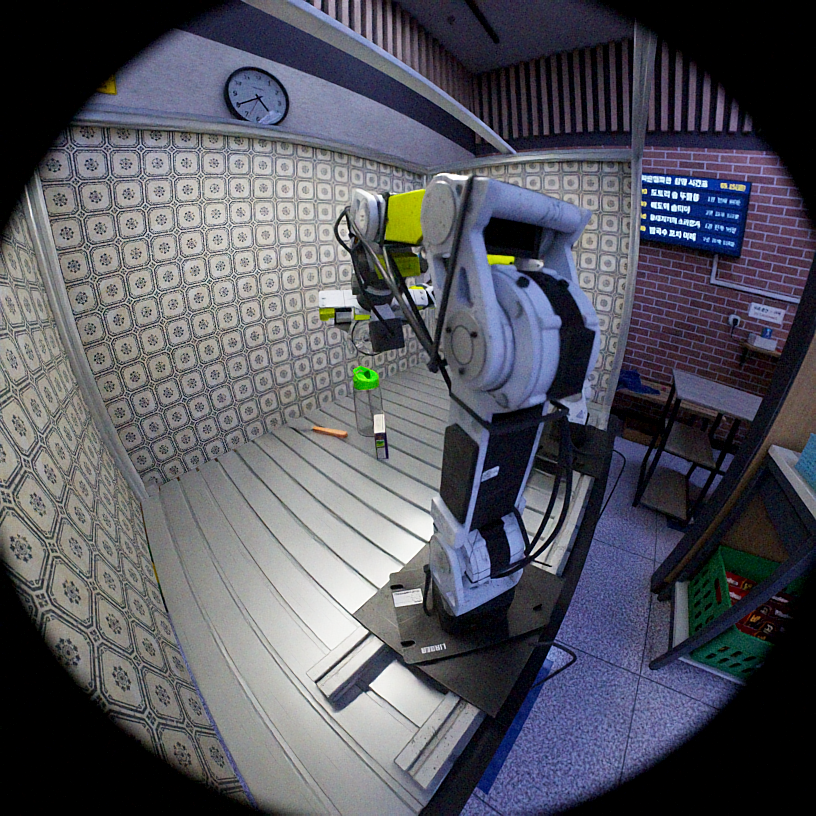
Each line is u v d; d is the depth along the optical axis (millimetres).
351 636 271
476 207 110
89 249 306
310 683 235
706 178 1101
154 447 510
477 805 362
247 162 484
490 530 221
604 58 1120
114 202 311
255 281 621
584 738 470
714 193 1108
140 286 410
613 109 1277
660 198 1377
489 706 187
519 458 198
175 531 422
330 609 336
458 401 184
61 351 287
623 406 2234
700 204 1204
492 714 179
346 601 350
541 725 536
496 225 177
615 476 1632
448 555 225
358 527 481
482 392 160
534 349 117
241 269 582
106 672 105
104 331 374
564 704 581
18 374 157
